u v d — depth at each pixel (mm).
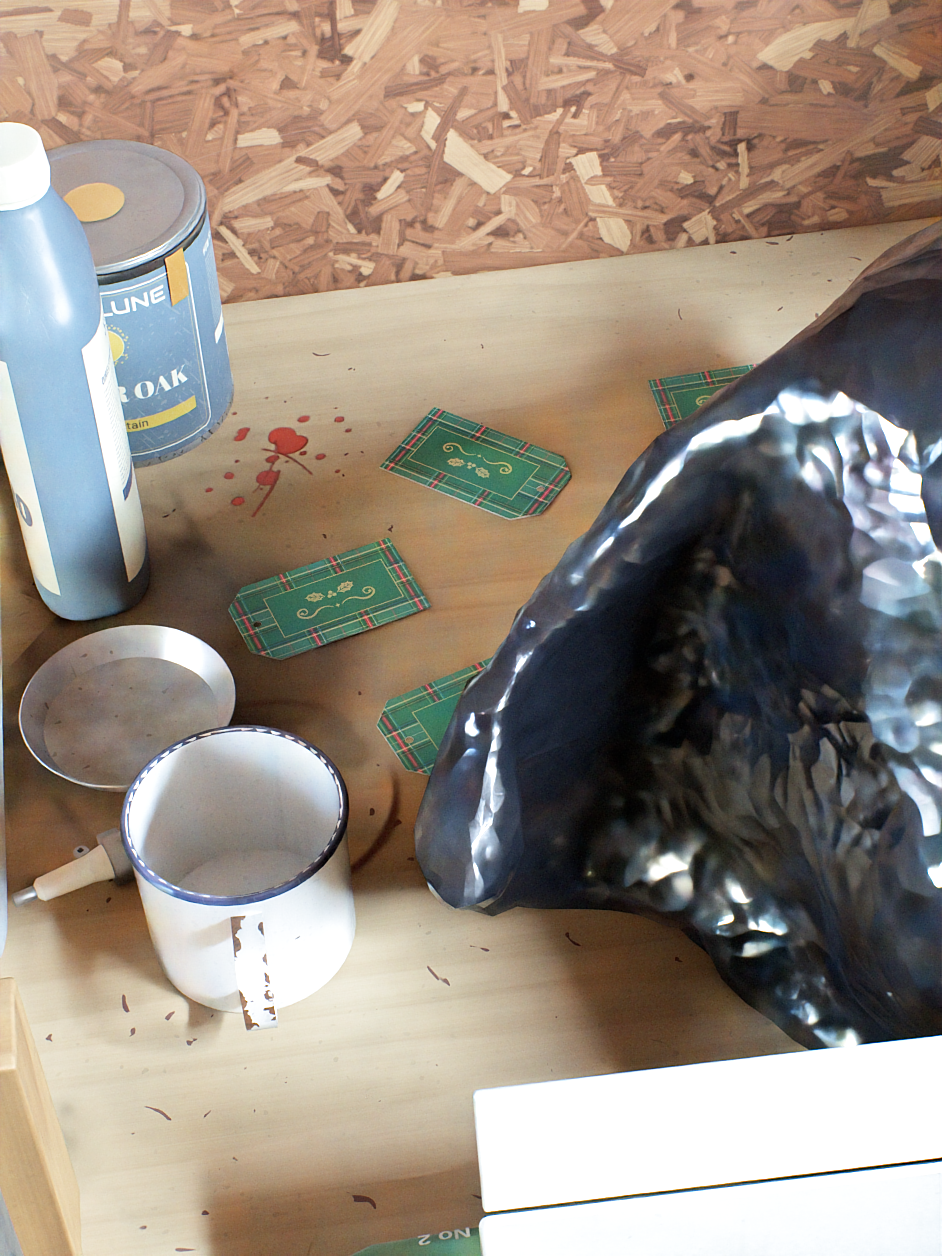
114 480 1060
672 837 917
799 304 1253
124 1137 924
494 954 976
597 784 916
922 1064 781
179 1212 901
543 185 1249
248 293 1271
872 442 761
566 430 1192
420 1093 932
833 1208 808
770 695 838
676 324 1245
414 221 1253
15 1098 794
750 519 817
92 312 1004
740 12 1190
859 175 1274
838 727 810
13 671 1094
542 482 1165
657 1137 785
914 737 782
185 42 1157
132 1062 947
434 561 1133
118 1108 933
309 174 1222
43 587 1106
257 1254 888
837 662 793
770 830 881
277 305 1269
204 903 902
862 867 820
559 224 1268
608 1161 788
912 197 1290
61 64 1155
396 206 1245
